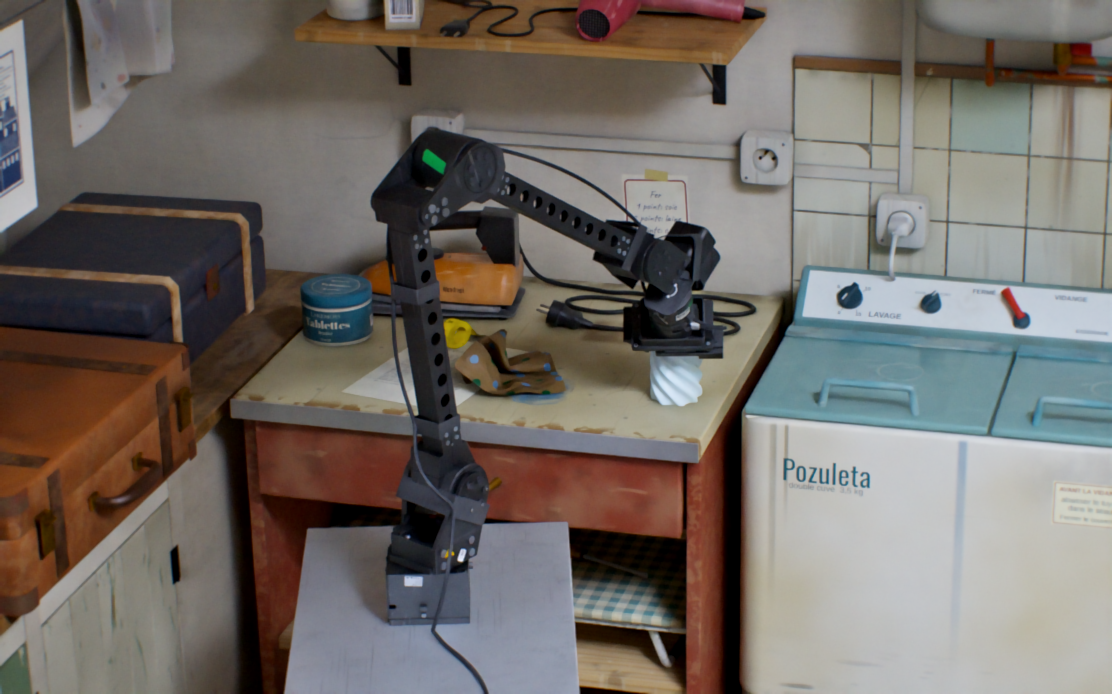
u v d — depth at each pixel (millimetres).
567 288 3995
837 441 3485
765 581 3588
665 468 3487
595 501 3533
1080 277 3801
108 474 3242
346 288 3795
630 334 3511
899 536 3509
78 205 3989
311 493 3651
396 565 3156
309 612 3190
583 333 3820
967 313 3732
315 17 3785
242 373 3756
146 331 3610
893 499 3492
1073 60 3669
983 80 3737
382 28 3718
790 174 3845
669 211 3948
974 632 3529
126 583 3446
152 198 4024
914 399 3461
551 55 3912
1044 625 3496
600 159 3950
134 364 3382
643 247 3320
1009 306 3723
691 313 3420
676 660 3714
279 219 4135
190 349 3755
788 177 3837
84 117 2988
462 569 3145
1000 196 3791
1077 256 3791
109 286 3663
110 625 3408
